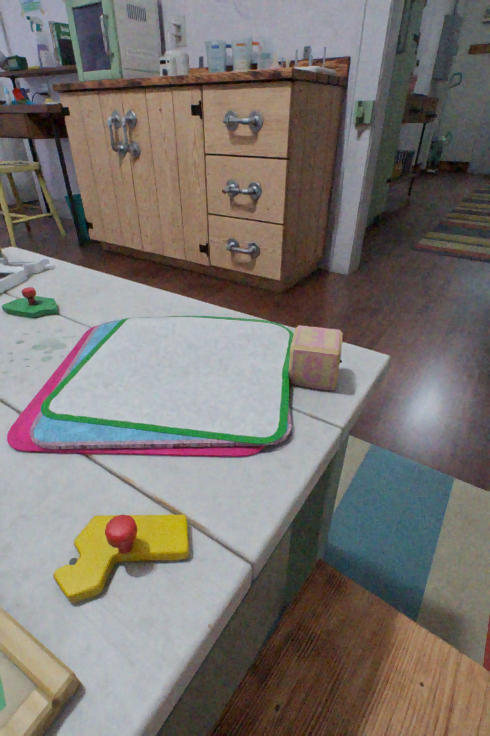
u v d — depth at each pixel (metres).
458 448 0.944
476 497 0.818
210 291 1.793
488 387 1.156
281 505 0.237
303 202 1.629
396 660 0.346
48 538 0.219
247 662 0.571
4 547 0.214
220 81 1.403
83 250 2.345
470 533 0.748
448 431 0.994
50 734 0.149
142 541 0.209
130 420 0.290
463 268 2.060
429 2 4.089
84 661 0.169
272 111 1.368
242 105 1.418
